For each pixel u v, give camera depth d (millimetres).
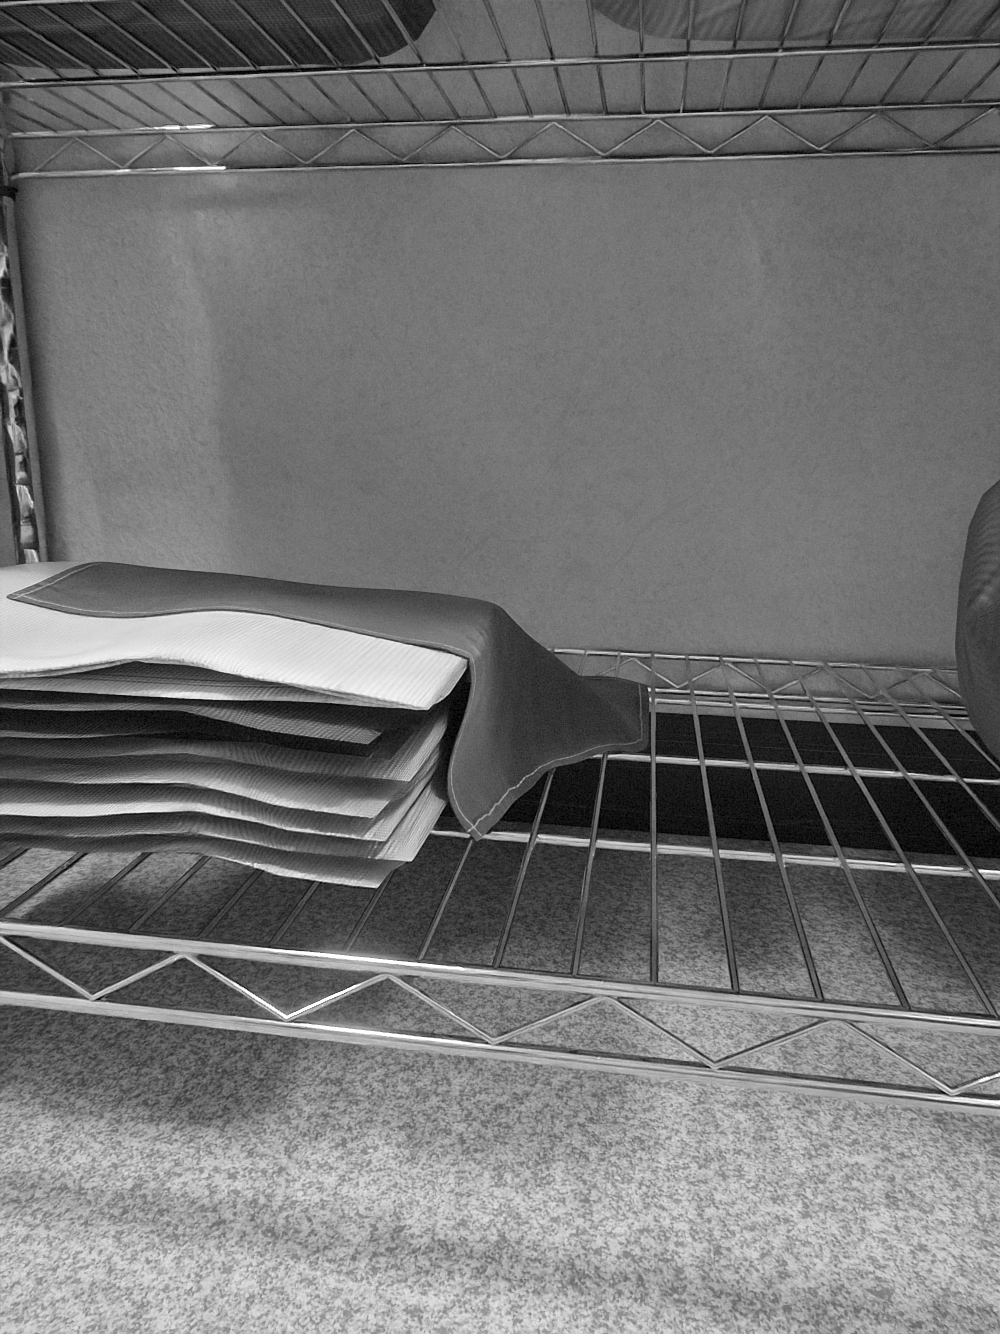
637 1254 375
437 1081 471
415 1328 343
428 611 449
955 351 647
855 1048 500
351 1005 531
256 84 675
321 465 733
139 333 731
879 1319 349
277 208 693
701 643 720
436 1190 404
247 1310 349
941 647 694
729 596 709
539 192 663
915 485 671
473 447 712
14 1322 343
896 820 725
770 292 656
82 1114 445
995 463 659
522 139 657
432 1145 429
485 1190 405
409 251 686
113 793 365
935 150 610
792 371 666
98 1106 451
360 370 712
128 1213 390
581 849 727
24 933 323
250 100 679
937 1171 418
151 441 750
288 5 474
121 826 359
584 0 631
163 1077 471
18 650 374
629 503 704
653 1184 409
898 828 726
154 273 718
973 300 638
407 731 363
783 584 701
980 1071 483
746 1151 428
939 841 724
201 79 566
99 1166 415
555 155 656
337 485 735
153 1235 380
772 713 725
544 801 434
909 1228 388
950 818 719
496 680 466
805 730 720
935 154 612
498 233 674
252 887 662
